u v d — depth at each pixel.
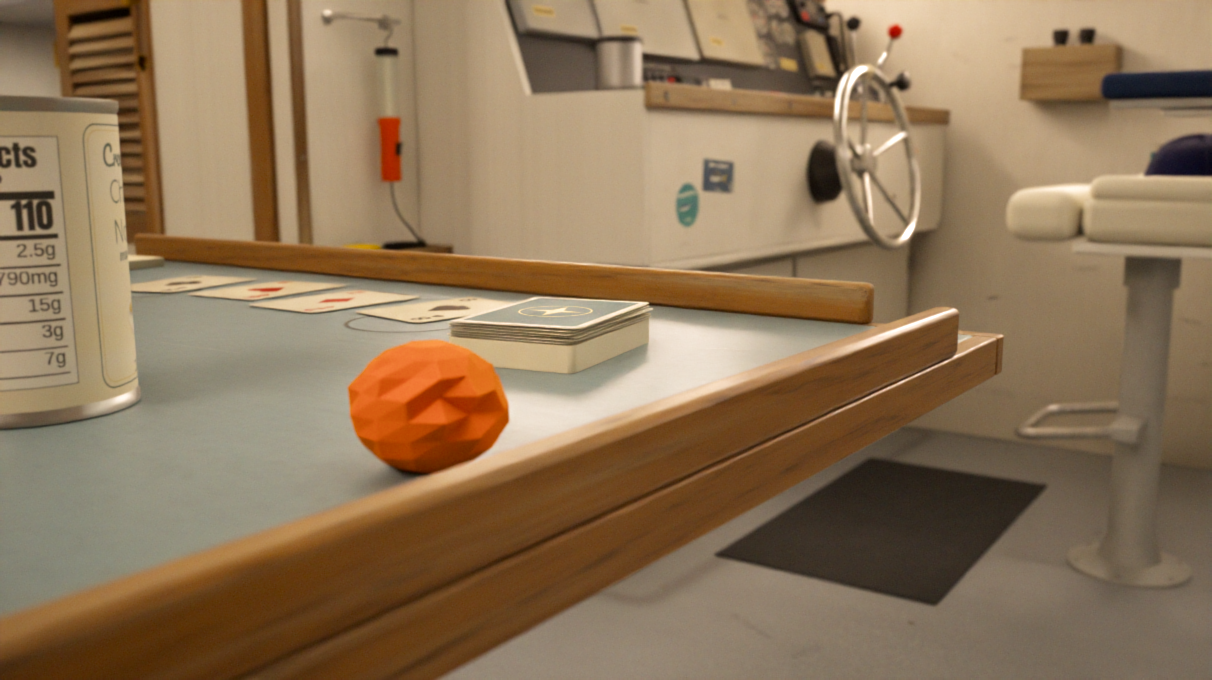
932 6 3.048
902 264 3.084
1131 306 2.042
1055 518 2.429
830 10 3.227
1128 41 2.767
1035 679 1.684
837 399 0.390
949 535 2.312
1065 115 2.882
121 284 0.397
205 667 0.185
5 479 0.312
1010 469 2.808
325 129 1.972
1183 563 2.127
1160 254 1.837
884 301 3.000
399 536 0.219
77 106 0.370
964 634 1.845
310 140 1.948
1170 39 2.710
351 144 2.025
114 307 0.392
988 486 2.650
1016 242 3.005
